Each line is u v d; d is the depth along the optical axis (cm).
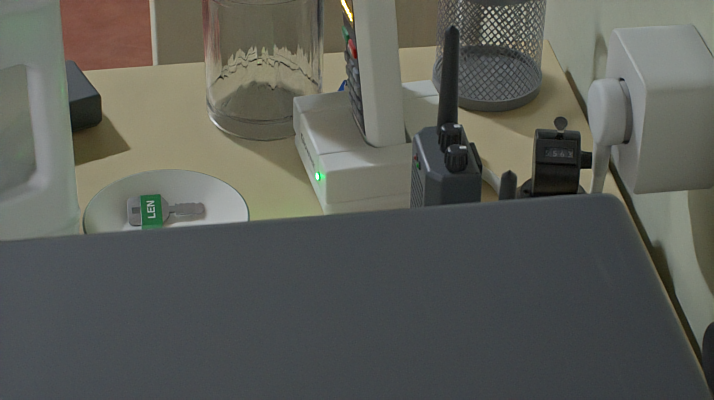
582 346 63.8
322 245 68.4
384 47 112.9
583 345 63.8
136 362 62.7
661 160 103.3
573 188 116.0
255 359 63.0
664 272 116.7
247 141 125.3
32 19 99.7
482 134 126.5
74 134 125.7
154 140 125.2
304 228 69.3
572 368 62.8
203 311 65.1
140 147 124.5
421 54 135.3
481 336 64.2
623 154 106.2
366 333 64.2
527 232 69.3
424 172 100.6
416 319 64.9
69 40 278.3
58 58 102.3
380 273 67.1
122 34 280.0
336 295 66.0
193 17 199.5
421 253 68.1
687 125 102.1
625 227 69.8
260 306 65.4
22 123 111.0
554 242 68.8
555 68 134.0
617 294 66.3
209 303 65.5
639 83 101.7
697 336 110.8
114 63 272.8
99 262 67.3
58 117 104.4
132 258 67.6
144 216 115.7
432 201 100.9
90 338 63.7
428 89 123.0
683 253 112.4
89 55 274.6
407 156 116.3
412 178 104.6
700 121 102.1
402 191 117.2
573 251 68.4
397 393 61.6
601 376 62.5
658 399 61.5
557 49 140.1
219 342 63.7
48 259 67.4
